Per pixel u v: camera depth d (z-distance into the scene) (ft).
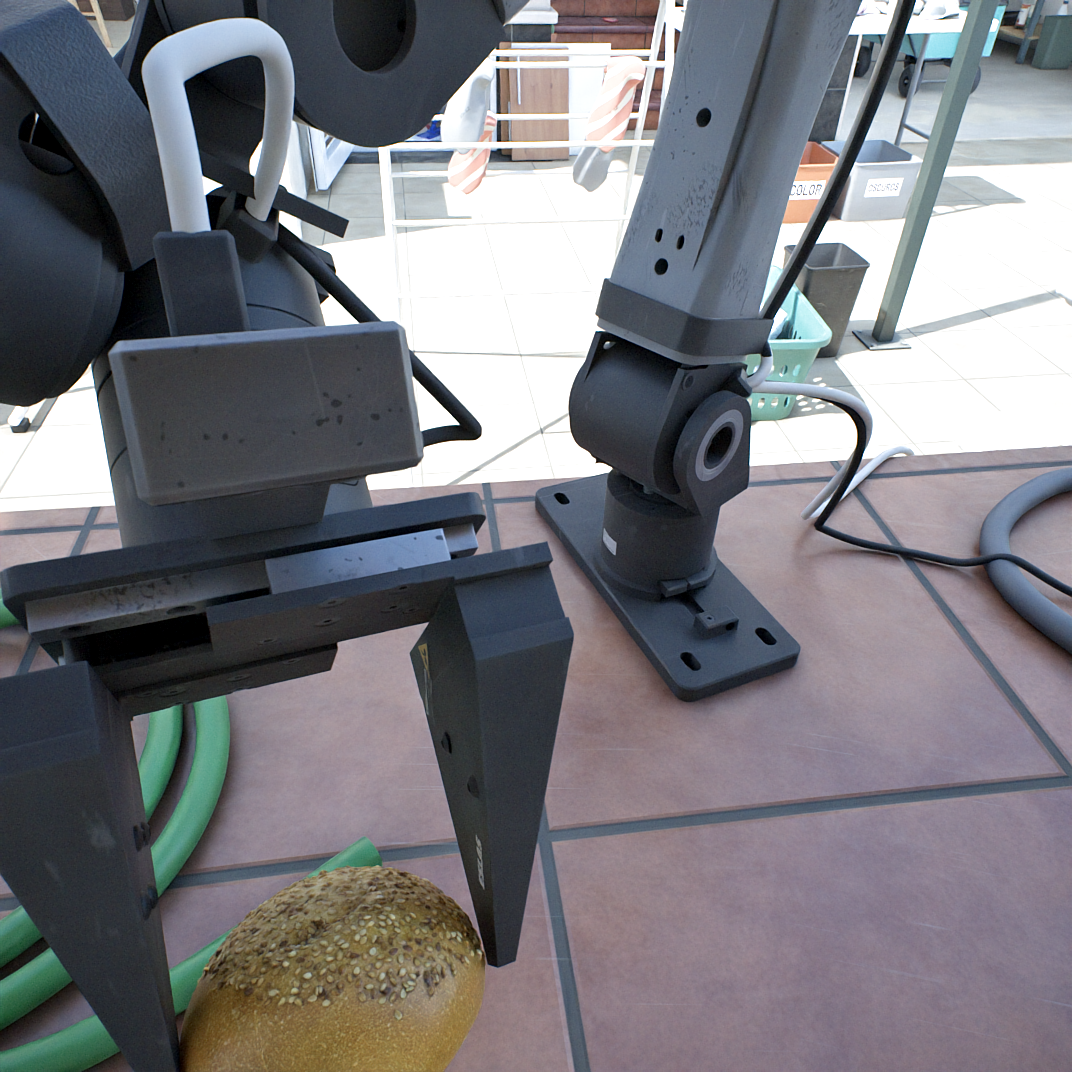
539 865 1.185
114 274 0.629
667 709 1.408
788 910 1.143
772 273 8.572
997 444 6.415
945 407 8.115
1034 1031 1.037
